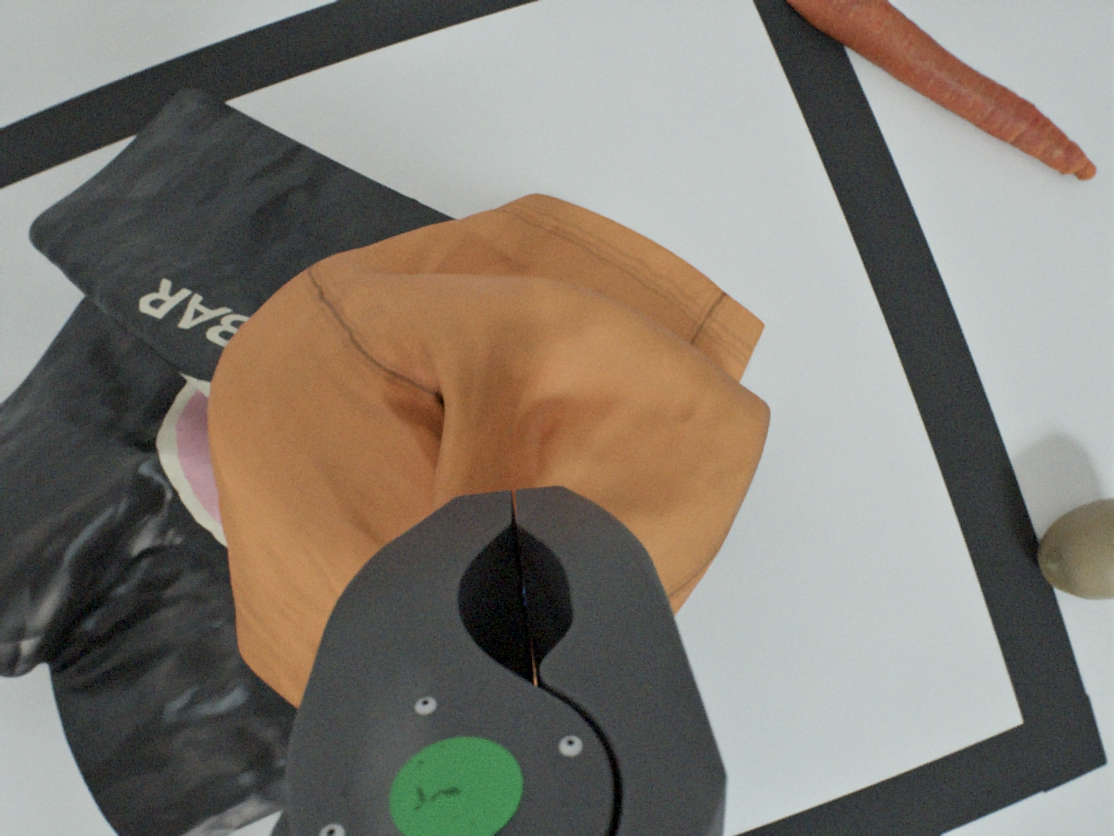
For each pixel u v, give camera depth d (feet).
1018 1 1.080
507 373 0.760
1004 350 1.028
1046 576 0.951
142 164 0.987
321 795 0.313
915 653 0.990
